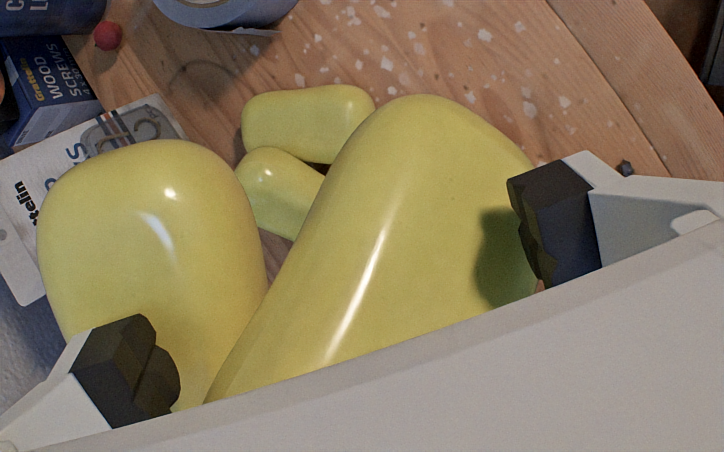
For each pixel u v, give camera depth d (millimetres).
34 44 426
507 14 320
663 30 289
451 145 104
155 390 98
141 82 426
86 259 106
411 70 350
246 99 396
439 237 98
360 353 89
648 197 71
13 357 434
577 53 311
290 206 342
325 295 91
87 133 378
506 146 112
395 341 92
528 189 88
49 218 106
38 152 353
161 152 108
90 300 108
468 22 330
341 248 94
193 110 414
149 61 419
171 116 419
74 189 105
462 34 333
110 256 105
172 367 108
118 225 104
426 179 100
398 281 93
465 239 100
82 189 105
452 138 105
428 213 98
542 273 92
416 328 94
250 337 95
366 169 100
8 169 337
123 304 108
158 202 103
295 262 99
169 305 107
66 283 107
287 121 353
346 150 107
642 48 296
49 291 110
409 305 94
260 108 361
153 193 103
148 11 409
